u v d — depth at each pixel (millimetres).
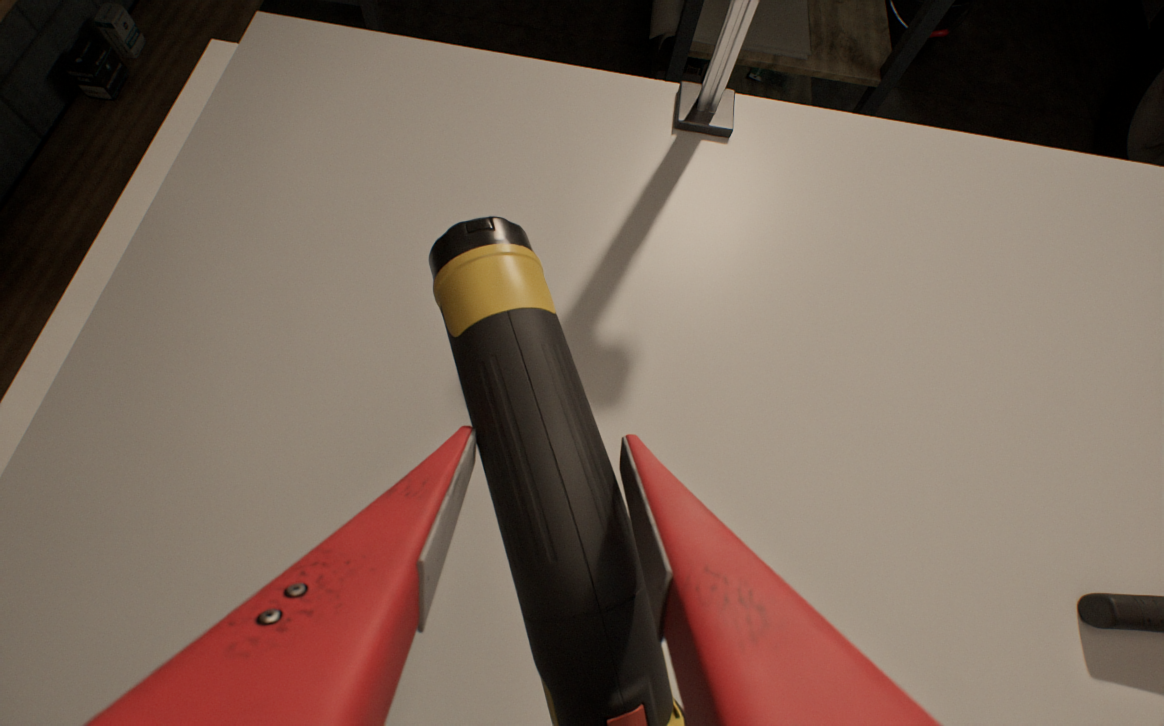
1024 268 565
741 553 116
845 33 1275
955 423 493
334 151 558
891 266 554
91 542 406
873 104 1277
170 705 71
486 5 1958
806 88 1715
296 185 539
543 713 386
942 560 446
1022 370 519
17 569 396
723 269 538
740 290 530
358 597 94
